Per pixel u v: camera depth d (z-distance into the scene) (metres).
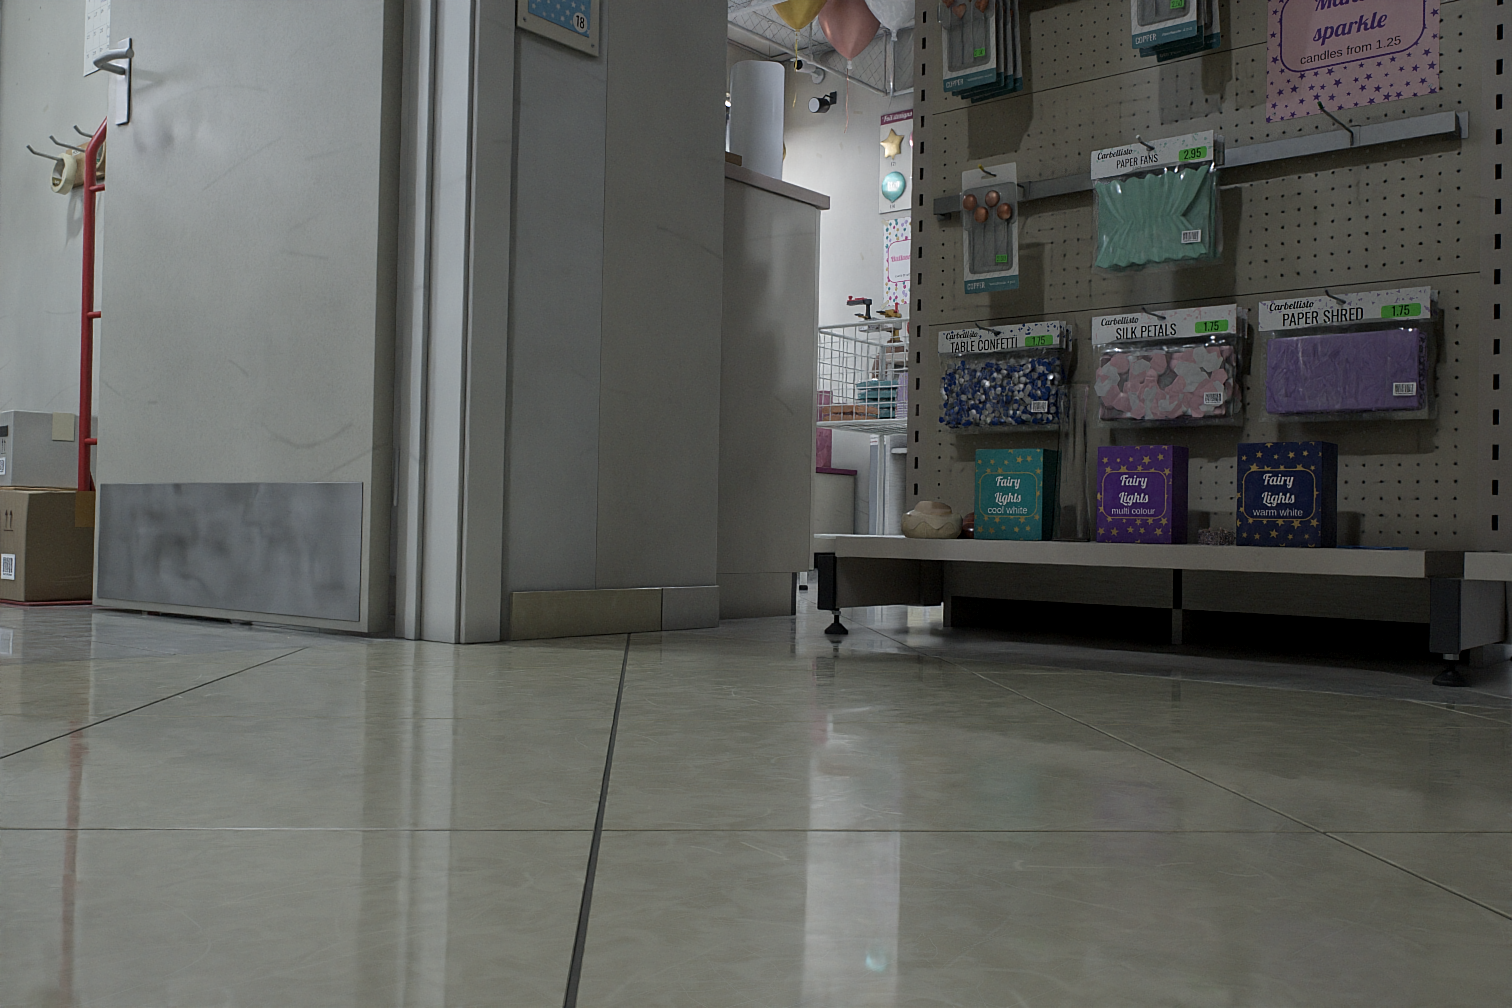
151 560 2.414
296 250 2.181
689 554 2.369
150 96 2.462
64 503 2.660
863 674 1.680
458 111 2.009
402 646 1.925
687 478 2.365
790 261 2.775
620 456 2.239
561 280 2.138
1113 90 2.281
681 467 2.353
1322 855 0.770
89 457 3.031
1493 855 0.779
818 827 0.815
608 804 0.870
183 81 2.397
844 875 0.704
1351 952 0.590
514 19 2.047
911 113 6.120
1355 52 2.025
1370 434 1.997
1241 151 2.102
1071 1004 0.518
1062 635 2.391
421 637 2.032
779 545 2.751
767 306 2.719
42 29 3.715
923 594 2.503
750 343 2.679
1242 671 1.816
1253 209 2.120
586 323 2.180
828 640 2.180
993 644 2.169
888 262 6.189
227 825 0.788
